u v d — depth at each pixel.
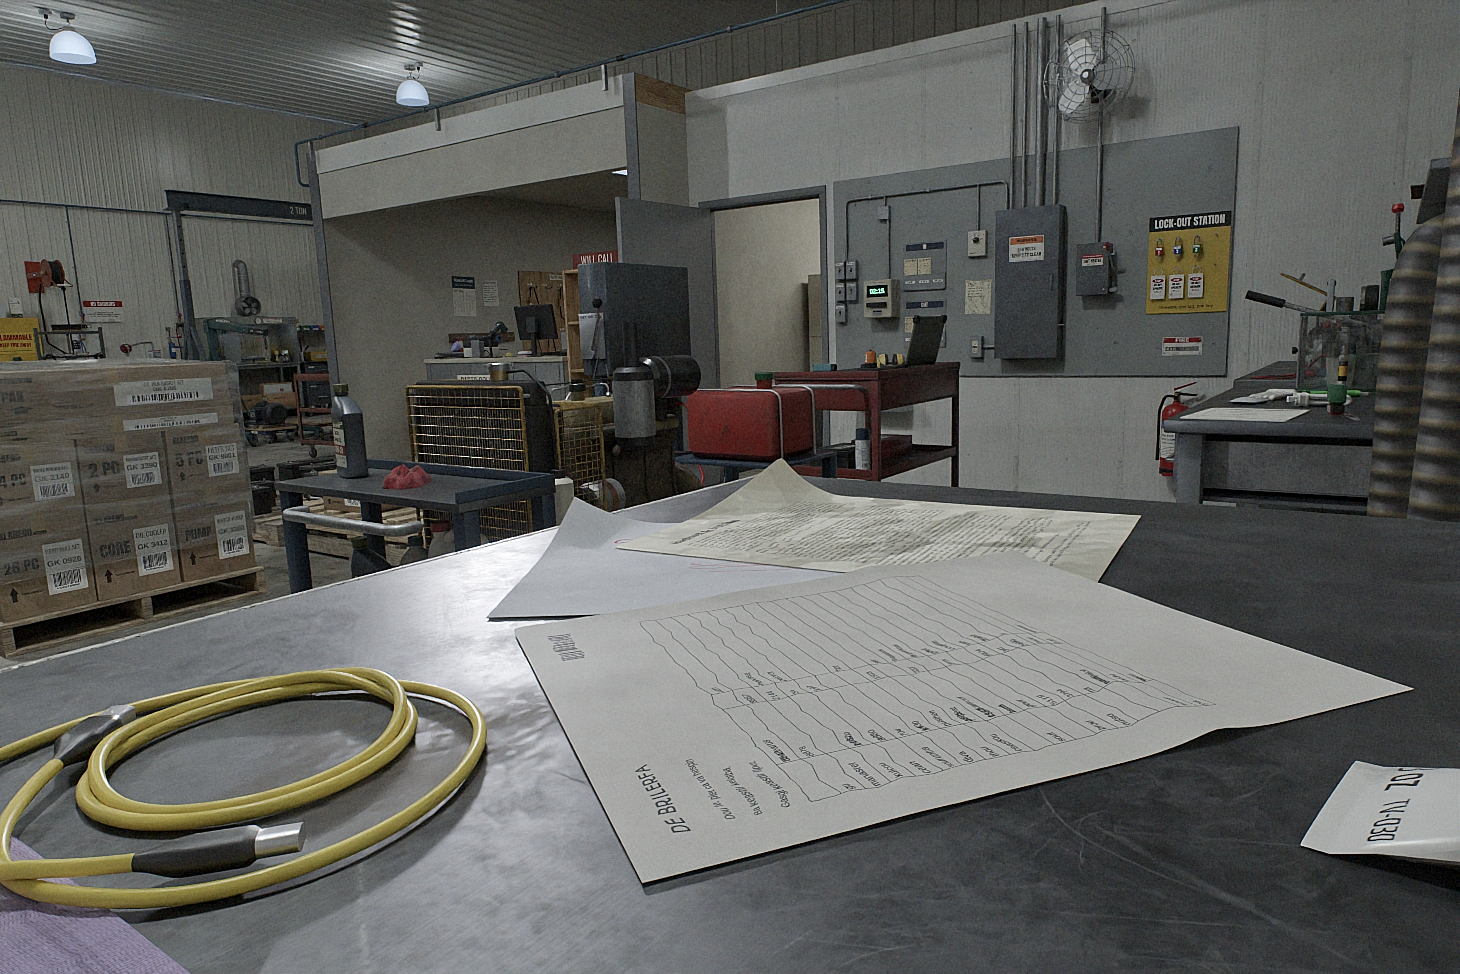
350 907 0.218
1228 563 0.496
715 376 6.914
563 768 0.285
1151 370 5.180
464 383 2.342
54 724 0.332
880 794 0.260
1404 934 0.196
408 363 9.451
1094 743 0.288
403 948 0.202
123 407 3.821
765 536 0.591
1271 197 4.746
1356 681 0.330
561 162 6.761
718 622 0.420
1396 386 1.386
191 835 0.233
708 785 0.269
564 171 6.758
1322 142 4.589
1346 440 2.282
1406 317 1.366
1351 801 0.246
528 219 10.625
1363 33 4.432
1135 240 5.126
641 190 6.396
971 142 5.580
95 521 3.762
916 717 0.310
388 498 2.054
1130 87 4.827
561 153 6.748
